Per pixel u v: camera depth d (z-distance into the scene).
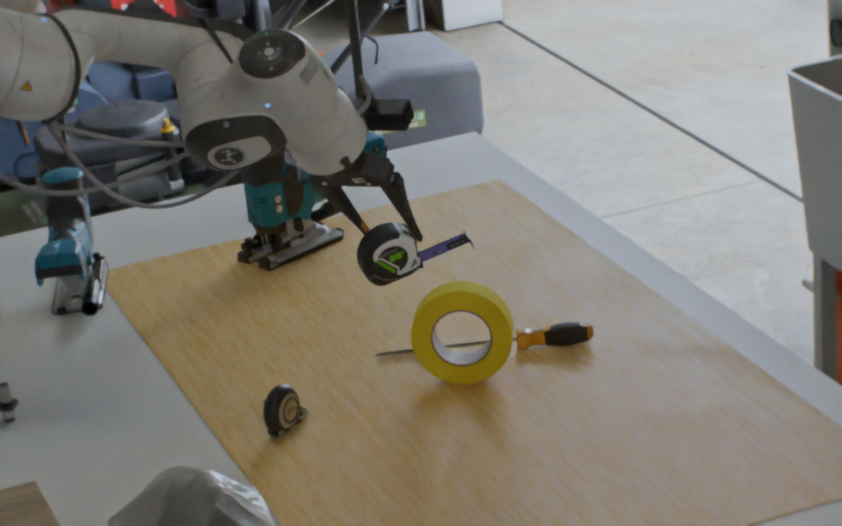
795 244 5.523
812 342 5.000
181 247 3.641
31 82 2.347
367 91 2.591
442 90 5.859
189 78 2.499
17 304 3.487
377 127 2.613
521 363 3.105
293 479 2.854
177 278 3.516
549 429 2.912
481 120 5.935
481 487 2.785
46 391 3.179
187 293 3.455
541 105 6.689
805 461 2.765
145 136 5.666
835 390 2.938
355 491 2.808
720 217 5.734
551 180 6.100
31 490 2.877
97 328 3.369
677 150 6.218
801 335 5.039
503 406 2.987
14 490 2.882
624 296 3.281
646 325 3.180
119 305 3.438
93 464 2.953
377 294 3.378
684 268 5.454
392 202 2.633
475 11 7.492
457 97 5.881
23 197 5.886
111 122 5.692
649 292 3.285
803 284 4.591
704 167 6.076
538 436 2.897
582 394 2.997
